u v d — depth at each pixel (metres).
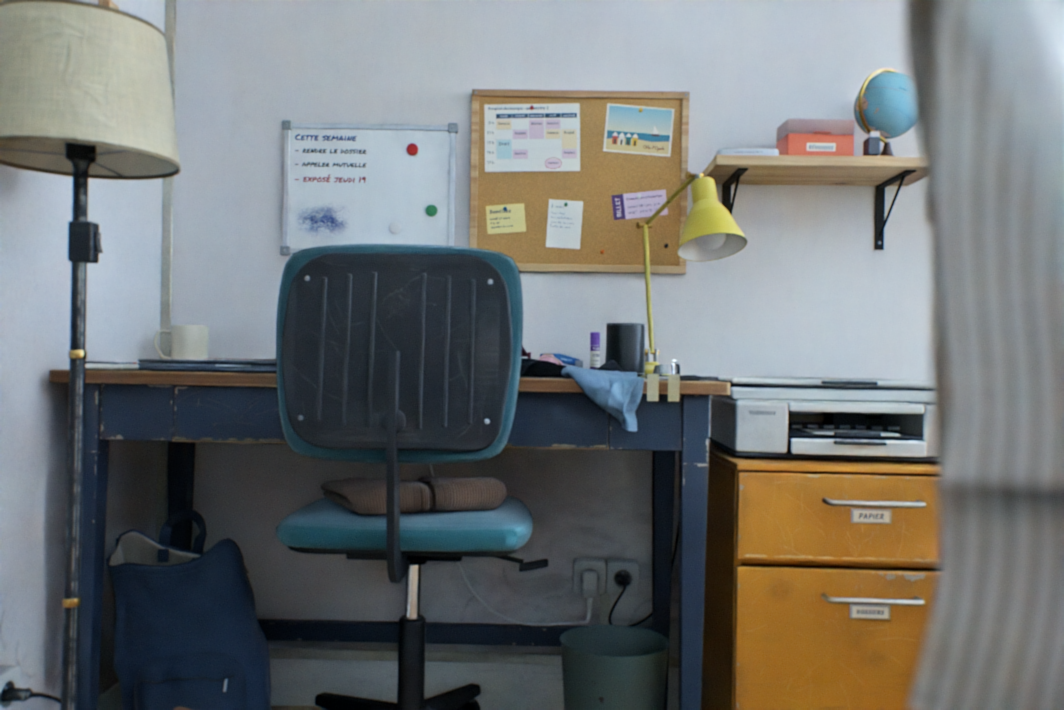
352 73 2.141
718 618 1.801
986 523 0.480
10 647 1.571
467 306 1.537
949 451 0.455
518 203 2.121
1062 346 0.462
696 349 2.126
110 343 1.900
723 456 1.784
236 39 2.146
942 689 0.487
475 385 1.523
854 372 2.120
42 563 1.663
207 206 2.146
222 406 1.649
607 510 2.129
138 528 2.048
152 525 2.120
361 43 2.141
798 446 1.698
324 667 2.127
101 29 1.318
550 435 1.640
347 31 2.142
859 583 1.644
